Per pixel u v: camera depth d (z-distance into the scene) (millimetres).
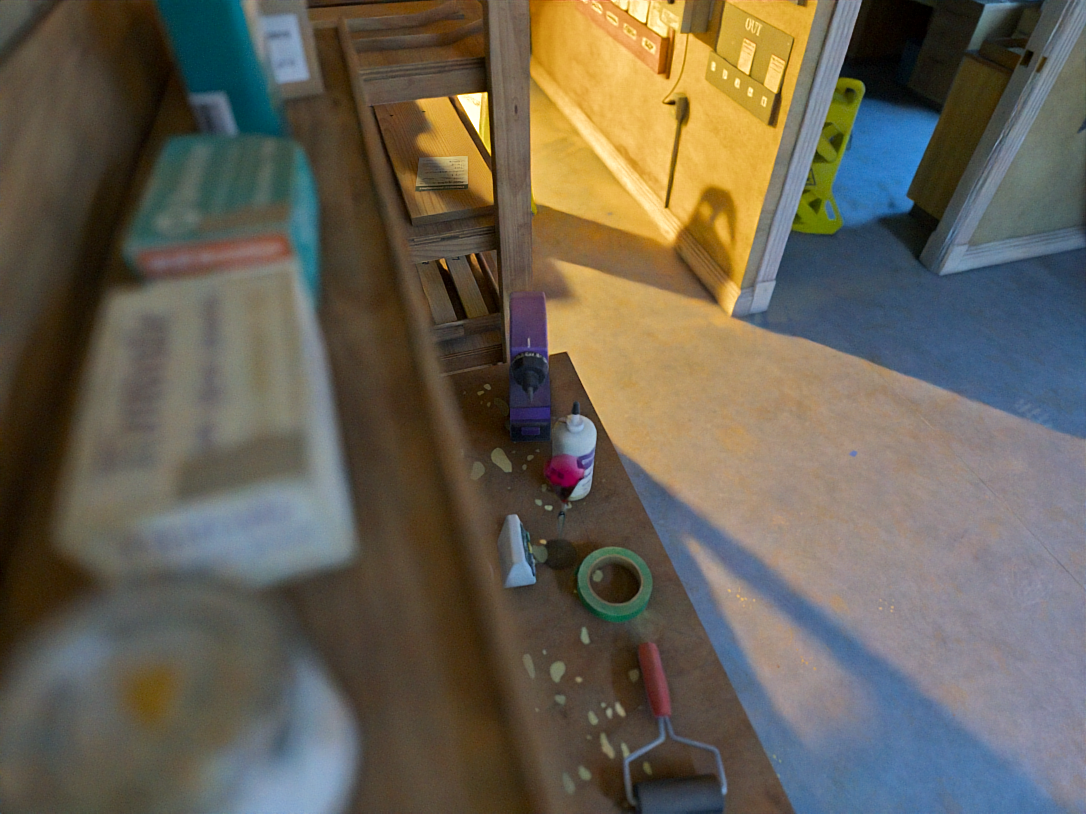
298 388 246
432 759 207
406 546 263
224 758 141
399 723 215
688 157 2940
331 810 188
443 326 1378
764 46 2234
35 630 234
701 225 2963
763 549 2007
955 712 1658
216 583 172
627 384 2528
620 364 2610
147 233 323
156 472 216
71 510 204
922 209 3423
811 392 2509
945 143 3171
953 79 4402
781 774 1554
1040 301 2966
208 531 217
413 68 949
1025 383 2563
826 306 2908
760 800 746
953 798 1515
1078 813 1487
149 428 231
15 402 282
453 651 233
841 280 3056
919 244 3303
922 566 1967
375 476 289
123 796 140
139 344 263
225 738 149
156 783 142
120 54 516
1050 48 2349
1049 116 2598
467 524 257
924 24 5204
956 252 3010
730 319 2829
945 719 1646
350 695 221
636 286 2995
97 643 163
